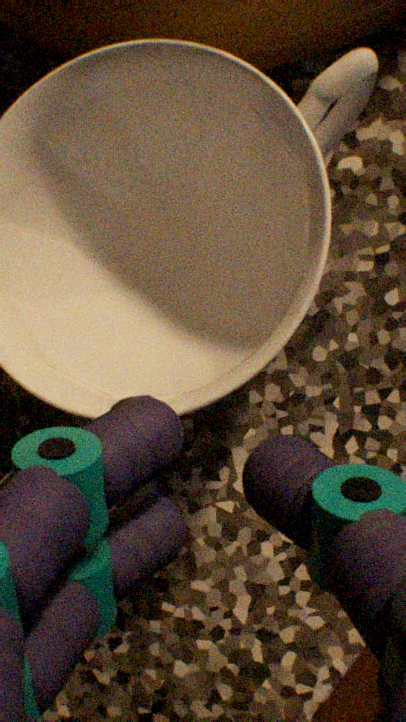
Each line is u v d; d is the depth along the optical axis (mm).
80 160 254
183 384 242
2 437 296
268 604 269
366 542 120
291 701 264
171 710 273
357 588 117
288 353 274
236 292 263
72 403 216
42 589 109
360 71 206
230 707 269
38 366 225
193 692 272
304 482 136
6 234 241
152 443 134
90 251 267
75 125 242
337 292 272
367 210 271
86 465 121
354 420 267
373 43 275
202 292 270
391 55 273
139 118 248
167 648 276
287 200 244
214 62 215
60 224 260
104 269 269
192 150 257
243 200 259
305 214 232
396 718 94
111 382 242
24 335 233
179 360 256
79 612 125
